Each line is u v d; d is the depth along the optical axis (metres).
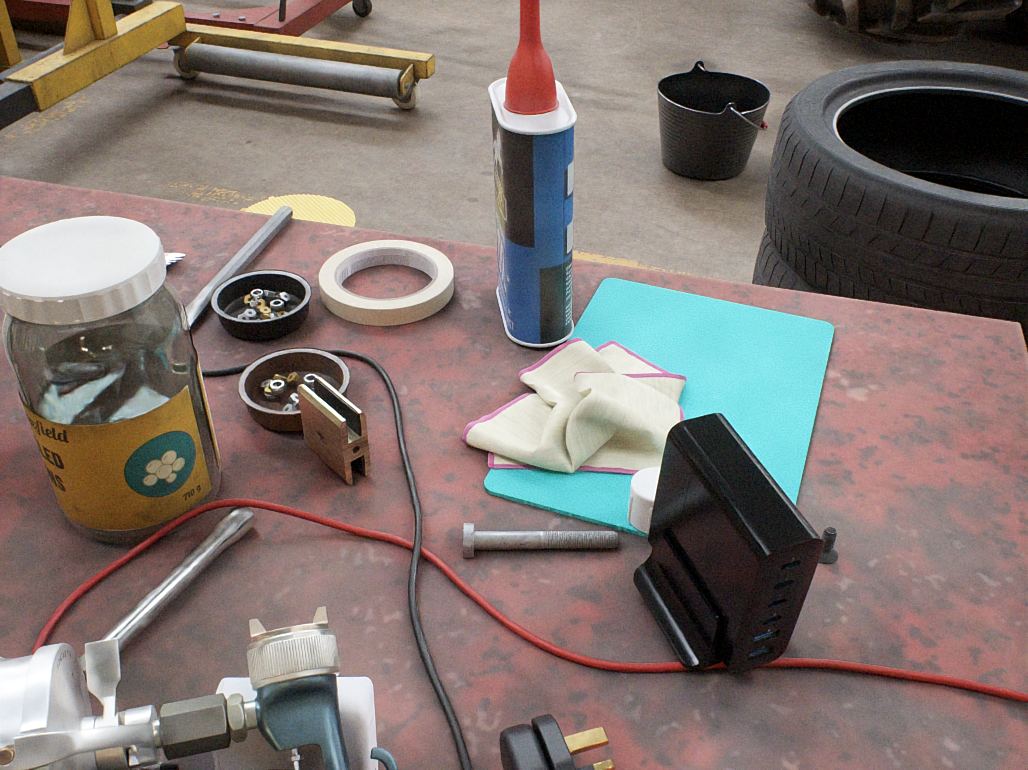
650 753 0.471
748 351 0.726
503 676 0.503
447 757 0.467
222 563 0.560
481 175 2.941
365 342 0.732
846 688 0.501
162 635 0.520
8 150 3.021
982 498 0.612
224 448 0.637
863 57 3.801
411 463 0.629
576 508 0.595
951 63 1.843
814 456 0.641
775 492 0.464
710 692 0.498
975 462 0.639
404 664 0.508
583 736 0.447
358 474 0.620
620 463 0.624
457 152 3.064
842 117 1.901
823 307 0.781
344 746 0.398
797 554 0.444
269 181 2.886
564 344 0.699
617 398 0.647
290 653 0.392
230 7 4.149
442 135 3.163
